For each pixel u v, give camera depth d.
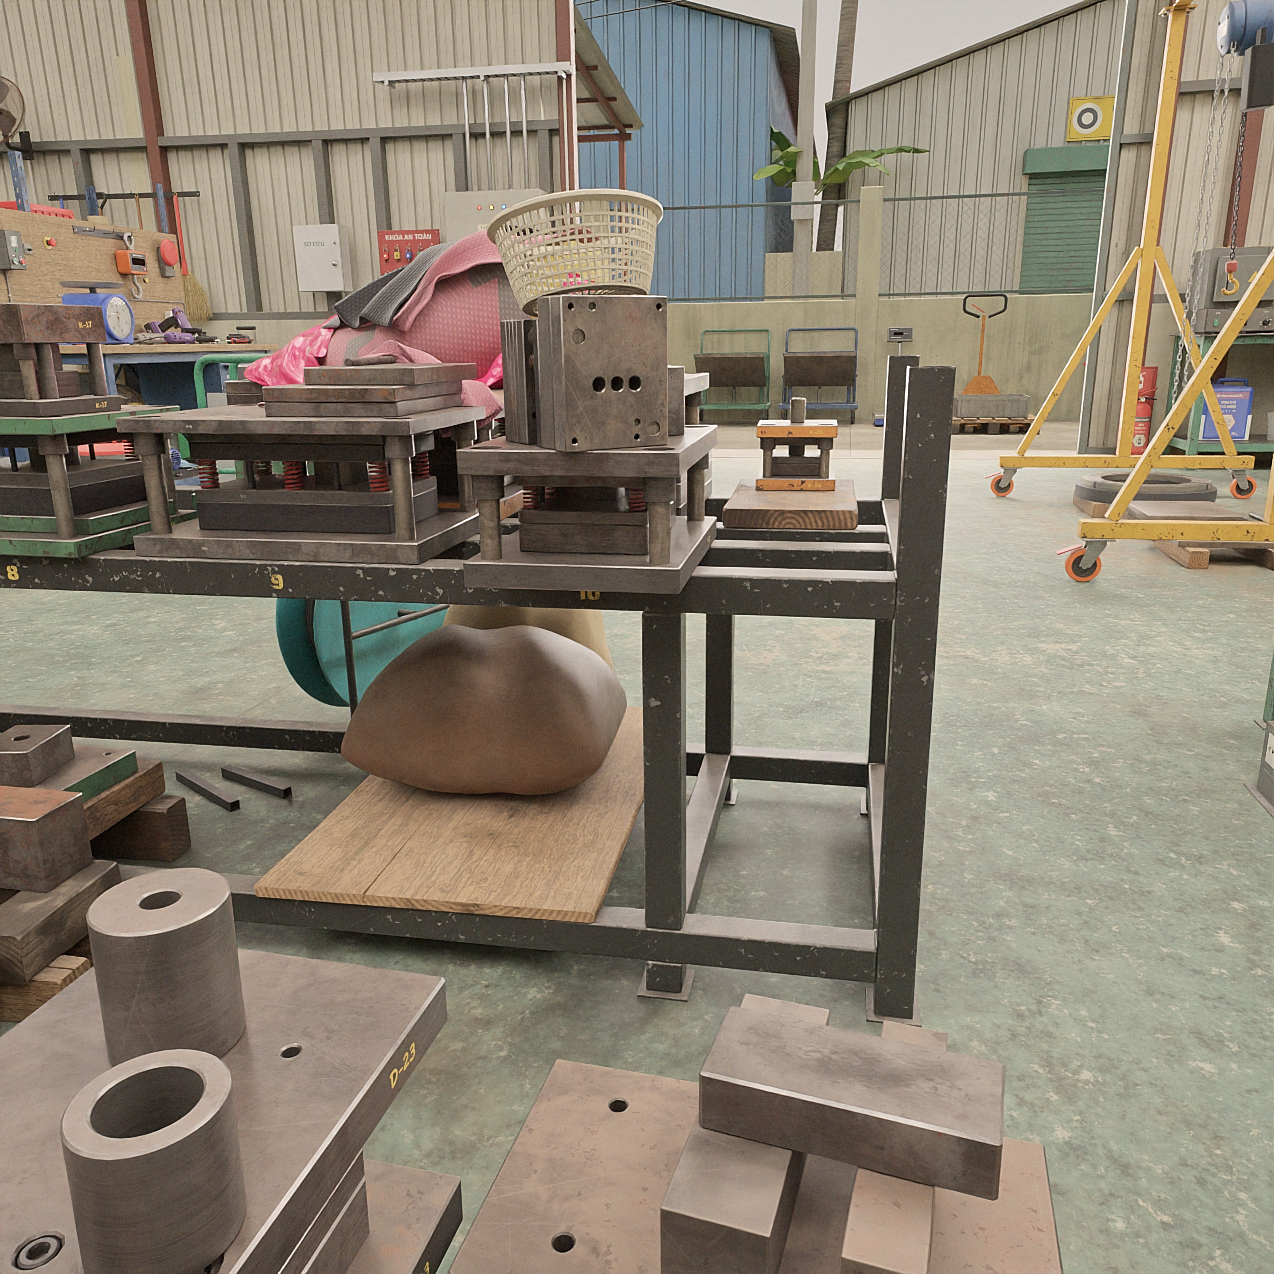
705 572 1.280
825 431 1.696
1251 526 3.606
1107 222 7.043
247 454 1.408
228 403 1.796
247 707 2.593
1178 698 2.573
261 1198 0.400
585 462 1.152
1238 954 1.523
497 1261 0.524
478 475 1.189
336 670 2.278
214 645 3.127
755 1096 0.502
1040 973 1.480
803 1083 0.501
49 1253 0.379
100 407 1.464
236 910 1.536
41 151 8.228
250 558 1.386
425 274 1.576
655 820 1.370
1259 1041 1.339
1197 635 3.097
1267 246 6.388
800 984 1.459
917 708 1.263
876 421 10.163
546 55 7.380
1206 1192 1.109
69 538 1.418
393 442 1.314
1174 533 3.658
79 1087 0.460
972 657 2.915
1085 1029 1.362
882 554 1.401
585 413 1.137
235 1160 0.381
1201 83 6.621
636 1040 1.348
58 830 1.467
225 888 0.480
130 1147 0.350
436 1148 1.176
